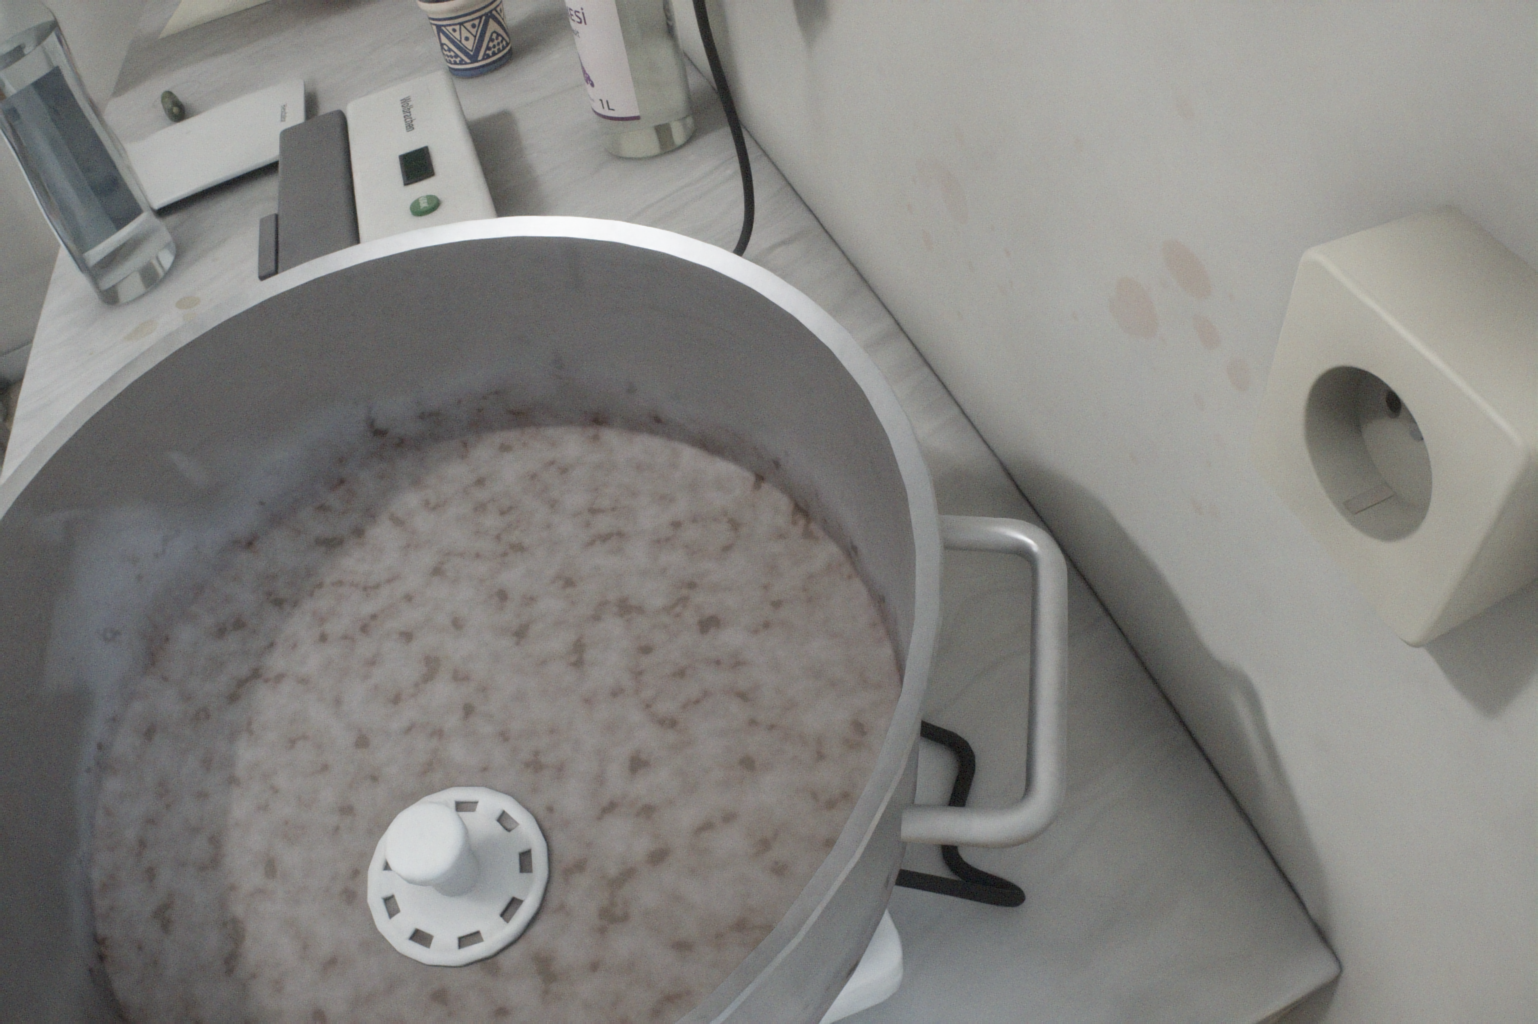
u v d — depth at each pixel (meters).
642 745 0.369
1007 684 0.454
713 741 0.367
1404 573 0.205
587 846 0.346
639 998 0.311
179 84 1.046
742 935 0.320
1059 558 0.288
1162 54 0.288
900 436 0.298
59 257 0.831
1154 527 0.403
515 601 0.417
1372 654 0.291
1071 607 0.474
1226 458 0.337
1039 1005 0.364
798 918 0.214
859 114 0.549
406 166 0.687
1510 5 0.169
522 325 0.428
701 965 0.315
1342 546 0.224
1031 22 0.350
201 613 0.430
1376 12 0.204
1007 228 0.434
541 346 0.436
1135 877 0.390
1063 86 0.348
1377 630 0.285
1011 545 0.297
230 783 0.376
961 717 0.446
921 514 0.280
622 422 0.460
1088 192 0.361
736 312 0.370
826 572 0.408
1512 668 0.233
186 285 0.756
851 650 0.384
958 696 0.453
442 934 0.327
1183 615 0.403
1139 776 0.417
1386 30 0.204
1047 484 0.491
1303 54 0.233
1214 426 0.338
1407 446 0.214
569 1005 0.311
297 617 0.425
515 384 0.454
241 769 0.380
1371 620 0.287
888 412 0.305
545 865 0.340
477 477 0.464
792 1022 0.265
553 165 0.783
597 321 0.418
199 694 0.405
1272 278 0.280
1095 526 0.456
